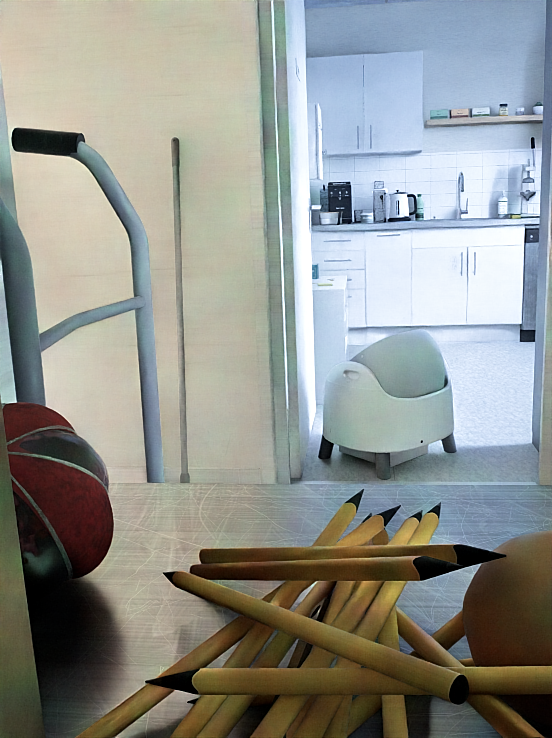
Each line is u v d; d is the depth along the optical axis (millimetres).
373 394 2706
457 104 5492
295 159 2729
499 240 5107
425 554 229
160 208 2483
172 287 2540
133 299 929
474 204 5630
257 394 2590
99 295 2577
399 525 395
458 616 274
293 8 2737
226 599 273
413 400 2730
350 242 5230
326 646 223
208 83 2375
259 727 201
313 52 5529
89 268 2559
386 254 5219
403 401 2712
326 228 5188
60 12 2379
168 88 2393
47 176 2504
